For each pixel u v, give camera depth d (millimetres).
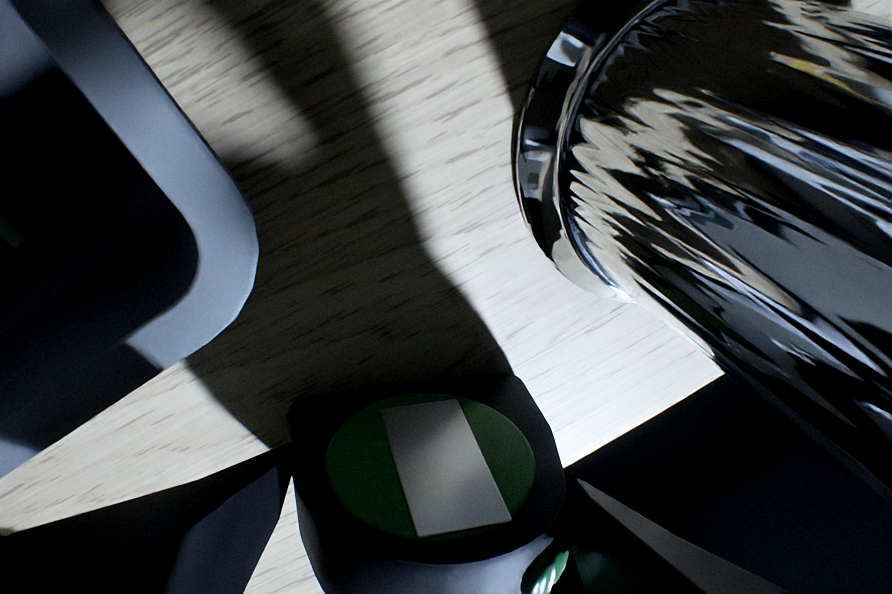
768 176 98
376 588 140
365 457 157
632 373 214
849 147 87
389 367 186
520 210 172
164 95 99
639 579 121
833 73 95
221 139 143
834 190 87
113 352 118
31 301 143
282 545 212
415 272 173
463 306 183
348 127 150
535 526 143
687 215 114
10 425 120
